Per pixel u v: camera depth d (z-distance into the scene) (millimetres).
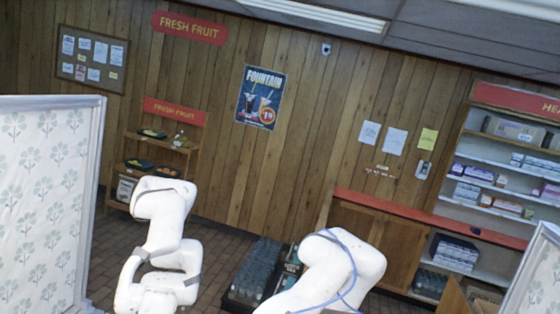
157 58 3828
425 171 3440
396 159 3531
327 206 2839
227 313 2791
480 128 3308
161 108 3890
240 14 3537
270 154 3787
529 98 3157
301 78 3560
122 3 3783
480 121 3296
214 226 4096
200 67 3750
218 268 3355
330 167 3683
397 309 3396
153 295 767
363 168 3597
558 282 821
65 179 1109
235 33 3603
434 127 3398
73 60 4024
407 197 3584
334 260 843
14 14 4075
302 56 3515
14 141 904
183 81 3820
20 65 4196
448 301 2181
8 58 4210
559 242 823
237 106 3752
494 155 3330
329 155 3660
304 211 3839
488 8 1448
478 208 3302
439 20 1873
